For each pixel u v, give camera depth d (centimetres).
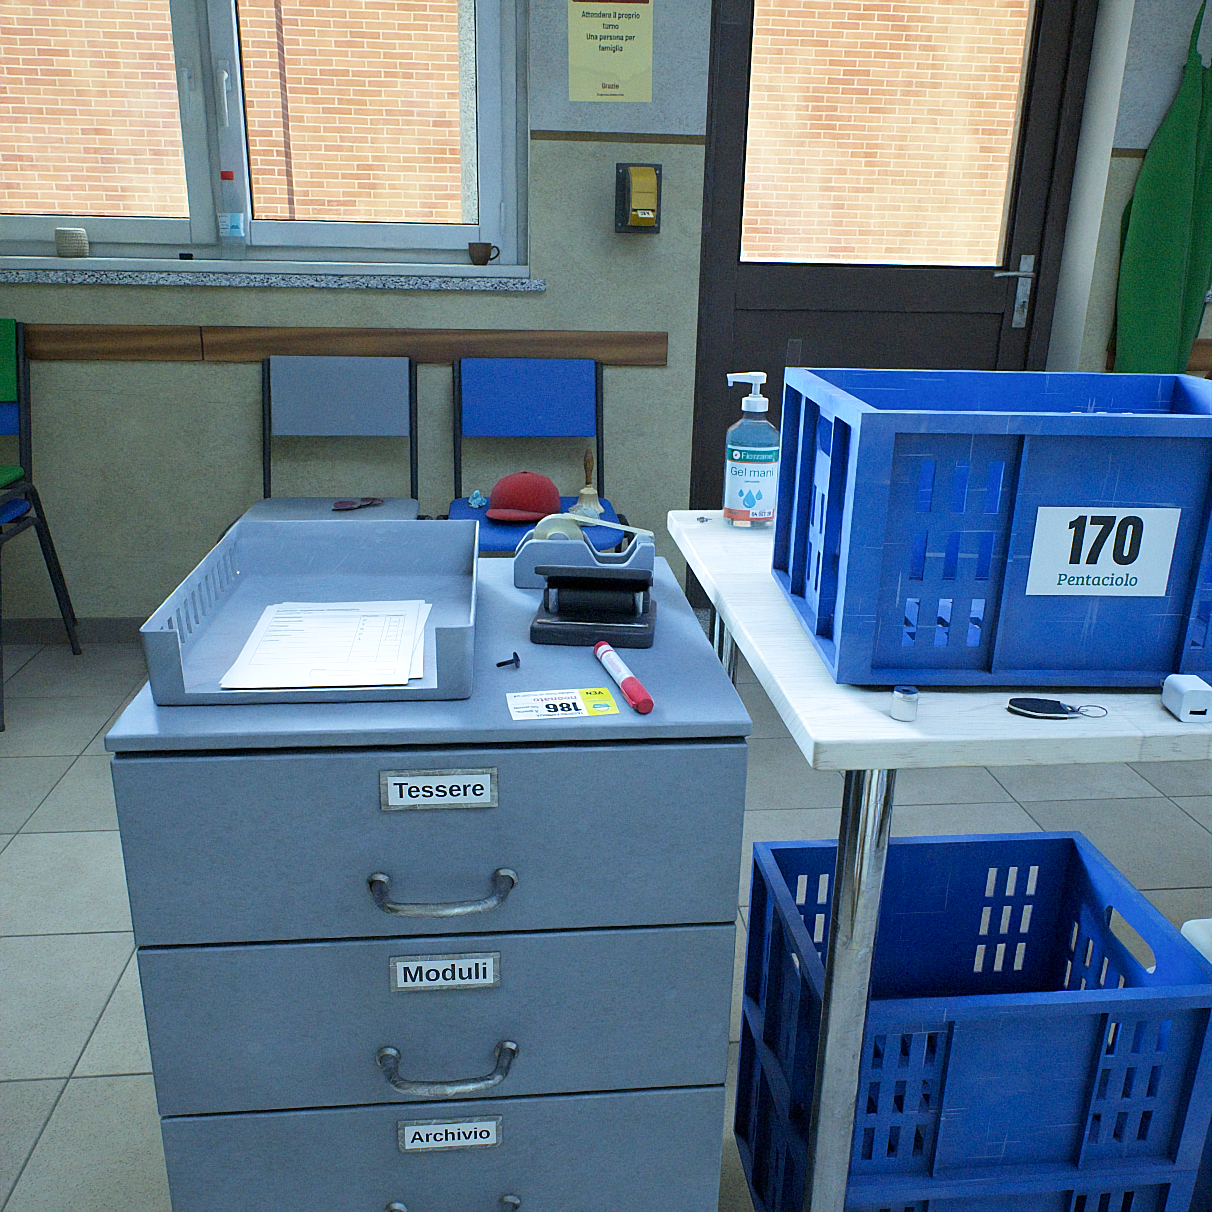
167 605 89.3
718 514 141.2
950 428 78.8
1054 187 308.5
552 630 99.4
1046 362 324.5
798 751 247.4
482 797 84.3
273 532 115.5
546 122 273.6
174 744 80.7
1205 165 289.9
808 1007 108.9
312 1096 91.9
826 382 95.4
